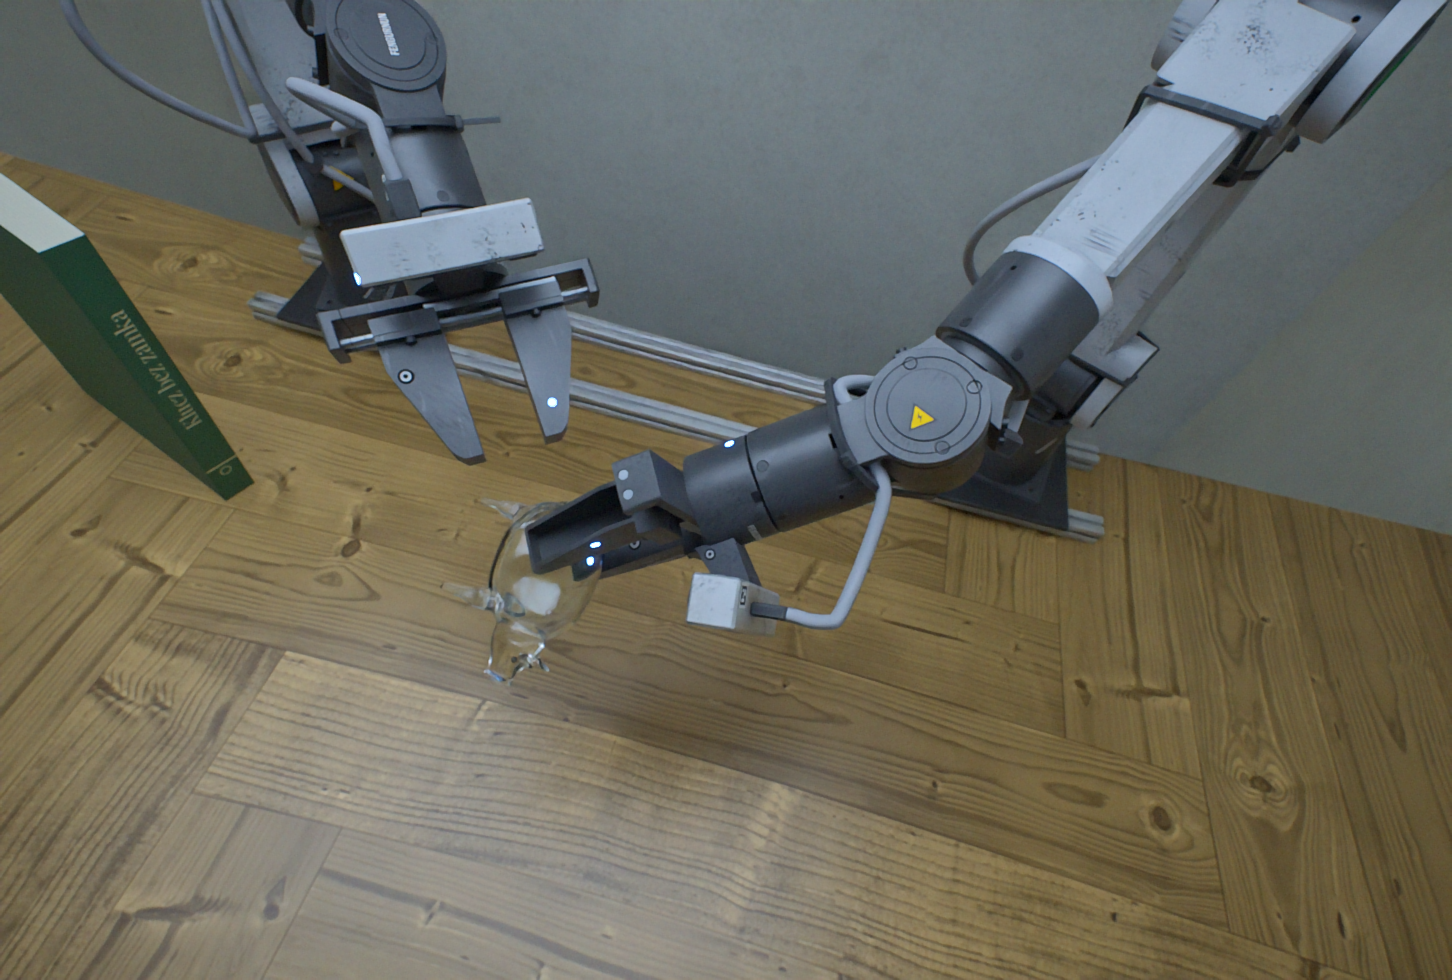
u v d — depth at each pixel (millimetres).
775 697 632
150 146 1267
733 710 622
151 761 561
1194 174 376
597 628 648
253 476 693
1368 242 1209
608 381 805
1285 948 582
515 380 769
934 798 604
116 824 539
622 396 769
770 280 1489
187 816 544
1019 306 371
